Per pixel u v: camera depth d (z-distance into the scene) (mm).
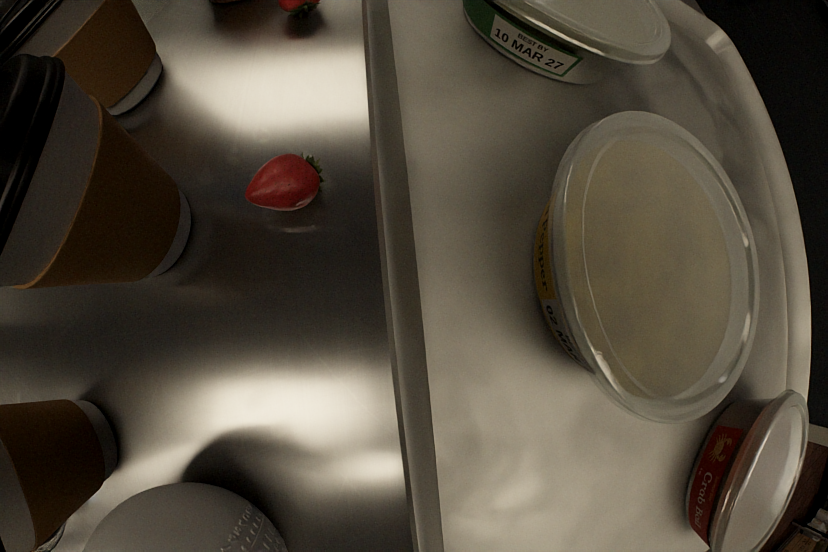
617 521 146
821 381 602
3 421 55
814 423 617
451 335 132
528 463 138
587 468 142
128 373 123
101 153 53
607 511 145
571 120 133
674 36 138
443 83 127
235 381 129
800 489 1405
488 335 134
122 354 123
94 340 120
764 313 153
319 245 129
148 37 86
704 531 127
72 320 118
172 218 101
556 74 124
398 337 109
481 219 131
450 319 132
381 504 137
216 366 128
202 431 128
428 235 130
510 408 136
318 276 130
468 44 126
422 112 127
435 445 133
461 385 134
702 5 637
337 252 130
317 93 125
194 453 128
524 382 136
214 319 127
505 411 136
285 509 133
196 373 127
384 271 108
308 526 135
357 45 125
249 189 103
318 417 133
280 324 130
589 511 144
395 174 113
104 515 124
